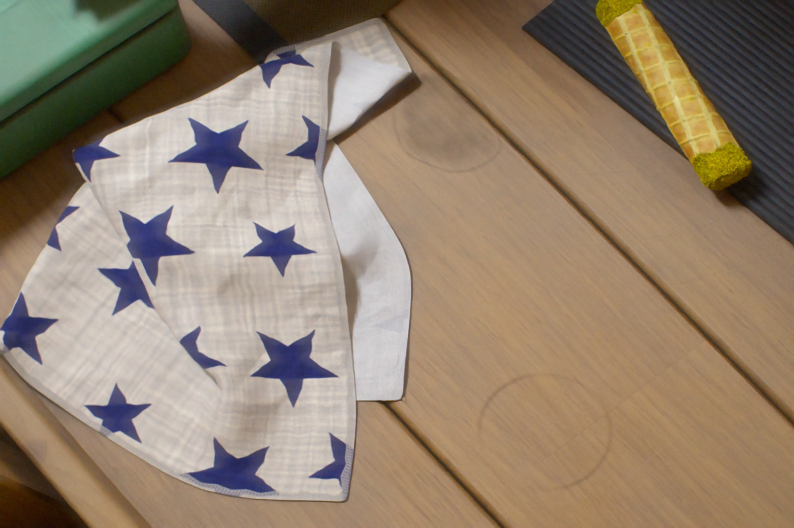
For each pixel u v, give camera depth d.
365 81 0.810
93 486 0.687
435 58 0.822
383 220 0.790
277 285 0.766
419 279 0.787
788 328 0.781
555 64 0.821
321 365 0.772
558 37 0.820
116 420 0.765
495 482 0.759
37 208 0.797
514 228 0.795
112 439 0.762
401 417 0.770
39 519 0.759
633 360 0.776
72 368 0.771
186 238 0.759
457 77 0.818
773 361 0.776
